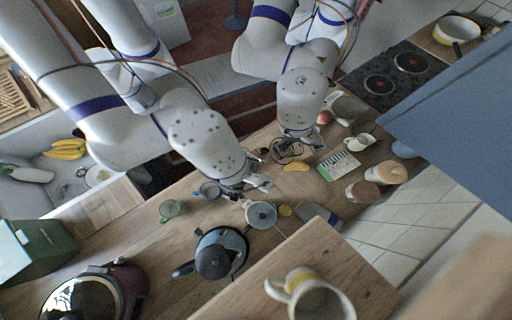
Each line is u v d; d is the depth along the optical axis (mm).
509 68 198
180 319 670
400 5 1448
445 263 344
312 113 407
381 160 883
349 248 351
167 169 1799
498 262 89
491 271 87
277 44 443
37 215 906
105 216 793
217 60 1098
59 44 309
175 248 750
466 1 1194
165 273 720
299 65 433
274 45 441
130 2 557
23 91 1013
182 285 706
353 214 797
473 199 432
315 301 317
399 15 1493
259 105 2059
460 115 261
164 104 416
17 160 1051
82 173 1090
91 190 842
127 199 818
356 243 592
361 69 1081
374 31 1701
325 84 358
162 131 374
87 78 329
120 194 826
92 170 1085
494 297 79
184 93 417
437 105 273
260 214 617
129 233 770
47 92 322
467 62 220
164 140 382
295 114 405
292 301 250
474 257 98
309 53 433
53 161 1119
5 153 1000
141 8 1785
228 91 1019
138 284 633
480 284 86
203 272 549
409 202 608
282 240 761
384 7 1529
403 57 1103
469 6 1198
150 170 1393
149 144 374
